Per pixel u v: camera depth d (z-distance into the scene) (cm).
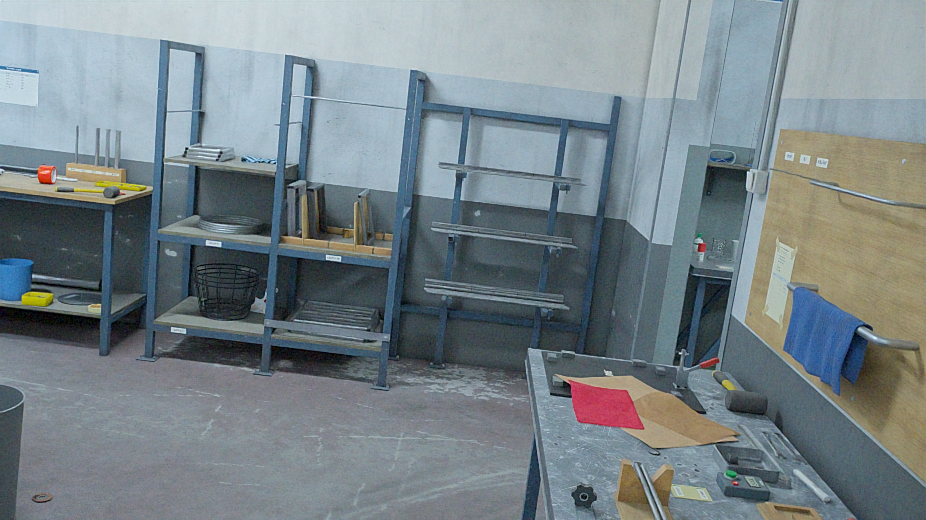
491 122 490.1
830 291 203.0
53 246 511.8
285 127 436.5
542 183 495.6
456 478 363.0
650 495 159.7
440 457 381.9
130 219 507.3
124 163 501.2
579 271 504.5
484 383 487.4
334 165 497.5
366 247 451.4
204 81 490.9
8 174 481.9
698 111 407.0
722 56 402.0
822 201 214.1
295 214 460.6
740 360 267.3
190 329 458.1
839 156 207.2
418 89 483.0
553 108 487.5
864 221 189.8
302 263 508.9
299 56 486.6
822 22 233.7
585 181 494.6
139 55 489.3
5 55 491.7
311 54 486.2
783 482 188.5
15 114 497.9
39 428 362.8
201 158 453.9
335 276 509.8
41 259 513.5
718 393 245.4
